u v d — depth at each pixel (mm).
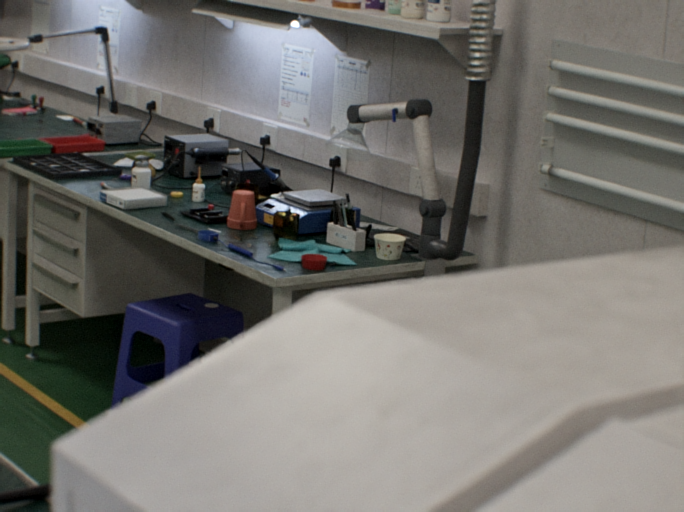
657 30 4011
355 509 994
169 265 5514
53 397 5358
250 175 5234
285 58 5415
